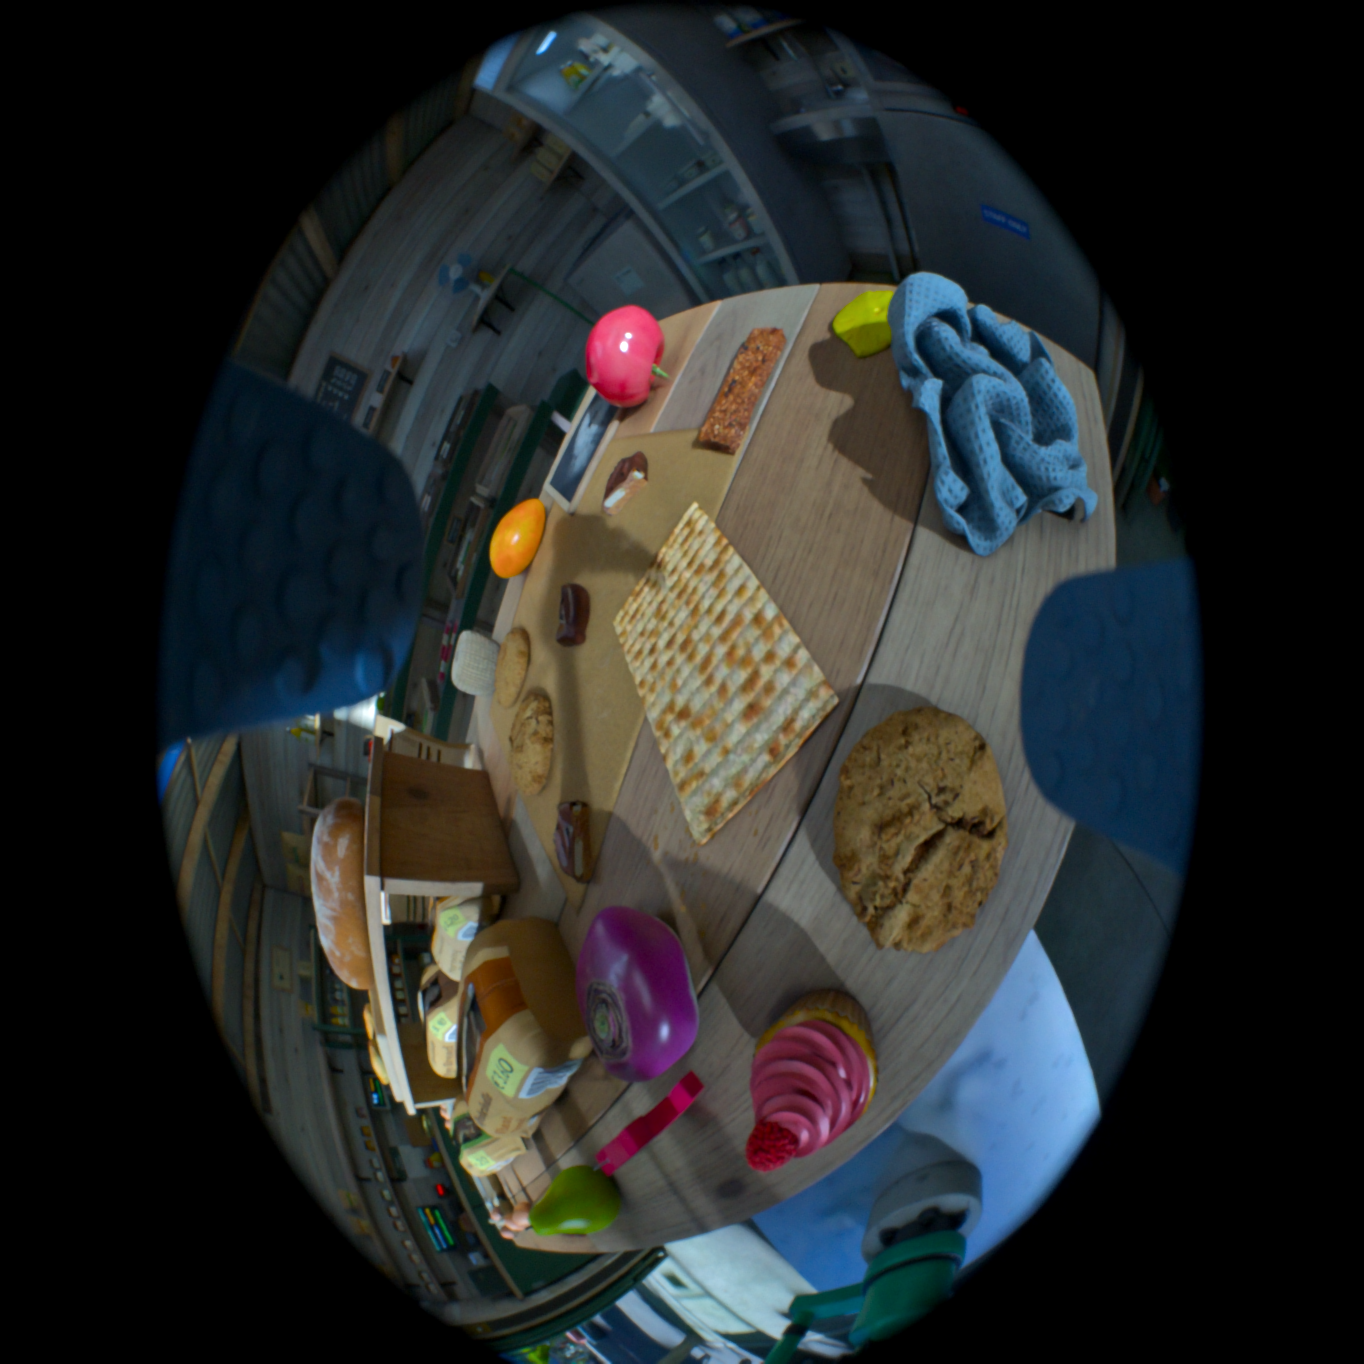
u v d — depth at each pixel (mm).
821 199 668
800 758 168
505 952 223
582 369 1802
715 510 233
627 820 241
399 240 533
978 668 112
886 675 144
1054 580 82
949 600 125
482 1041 174
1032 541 91
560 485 430
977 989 83
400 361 919
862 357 167
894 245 691
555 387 1614
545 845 309
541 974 229
